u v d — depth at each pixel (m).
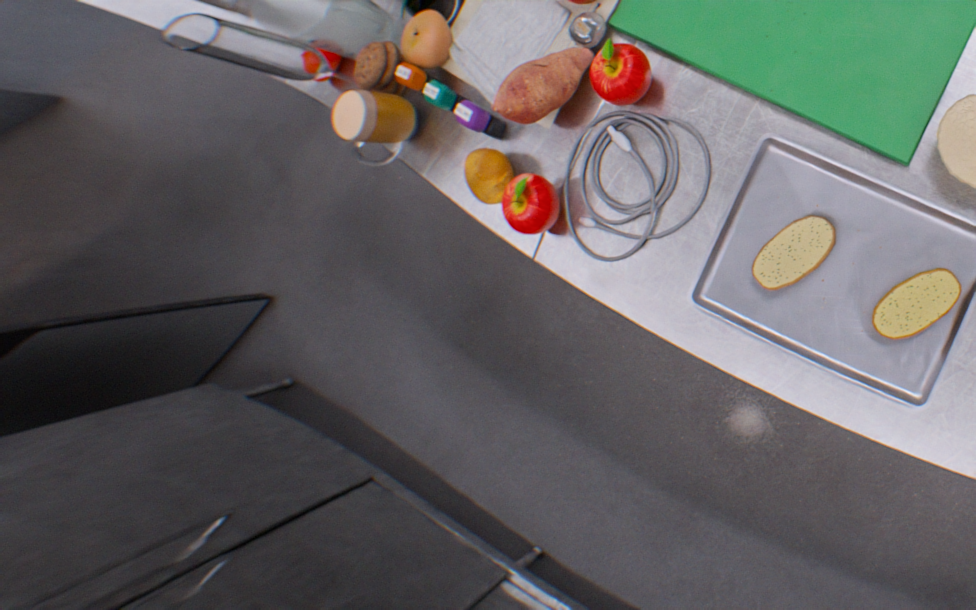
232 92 1.724
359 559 1.072
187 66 1.749
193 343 1.433
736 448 1.466
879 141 0.694
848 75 0.711
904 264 0.676
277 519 1.081
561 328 1.535
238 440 1.216
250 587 0.988
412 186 1.629
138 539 1.014
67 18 1.792
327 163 1.654
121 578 0.964
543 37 0.743
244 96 1.720
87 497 1.065
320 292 1.554
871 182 0.680
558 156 0.711
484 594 1.124
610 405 1.489
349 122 0.597
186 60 1.755
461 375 1.499
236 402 1.322
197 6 0.784
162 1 0.786
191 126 1.696
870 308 0.666
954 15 0.724
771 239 0.664
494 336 1.527
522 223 0.623
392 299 1.548
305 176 1.645
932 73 0.709
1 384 1.247
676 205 0.696
